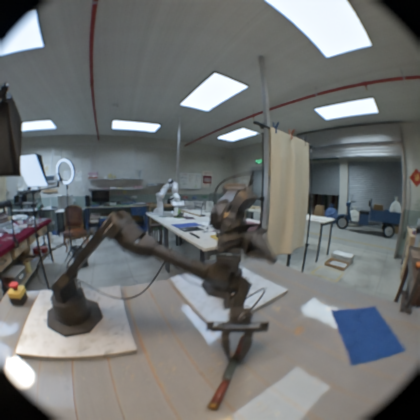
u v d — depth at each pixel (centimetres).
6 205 74.0
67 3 42.5
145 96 264.9
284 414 16.1
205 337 43.6
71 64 131.7
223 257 70.3
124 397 19.5
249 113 344.9
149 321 48.7
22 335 21.6
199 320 51.6
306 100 251.5
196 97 275.7
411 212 207.6
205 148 643.6
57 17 51.9
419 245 100.3
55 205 395.3
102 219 428.4
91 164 446.1
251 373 29.6
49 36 69.6
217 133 502.1
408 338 20.1
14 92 122.0
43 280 163.1
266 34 120.4
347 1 42.3
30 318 29.7
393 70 94.0
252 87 238.6
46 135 351.4
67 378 18.2
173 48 149.6
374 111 206.5
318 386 21.1
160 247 41.8
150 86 233.3
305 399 18.6
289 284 73.6
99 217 436.1
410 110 147.3
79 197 435.9
